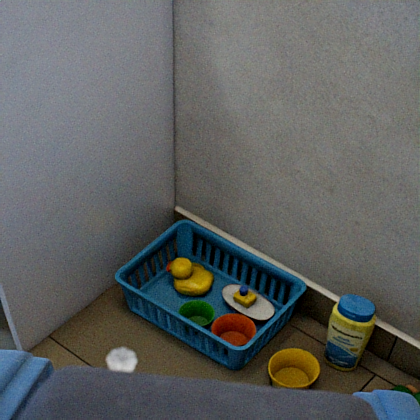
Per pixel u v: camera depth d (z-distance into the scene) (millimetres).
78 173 1334
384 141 1182
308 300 1546
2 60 1057
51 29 1096
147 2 1223
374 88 1130
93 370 64
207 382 64
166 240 1589
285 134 1310
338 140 1242
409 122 1128
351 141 1225
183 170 1555
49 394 58
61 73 1165
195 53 1322
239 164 1435
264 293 1621
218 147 1442
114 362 67
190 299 1604
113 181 1427
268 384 1476
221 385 64
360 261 1391
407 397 133
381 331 1461
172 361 1507
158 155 1493
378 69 1103
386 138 1175
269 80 1254
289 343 1540
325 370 1498
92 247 1491
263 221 1496
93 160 1346
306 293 1536
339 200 1328
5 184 1205
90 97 1248
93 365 1497
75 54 1165
